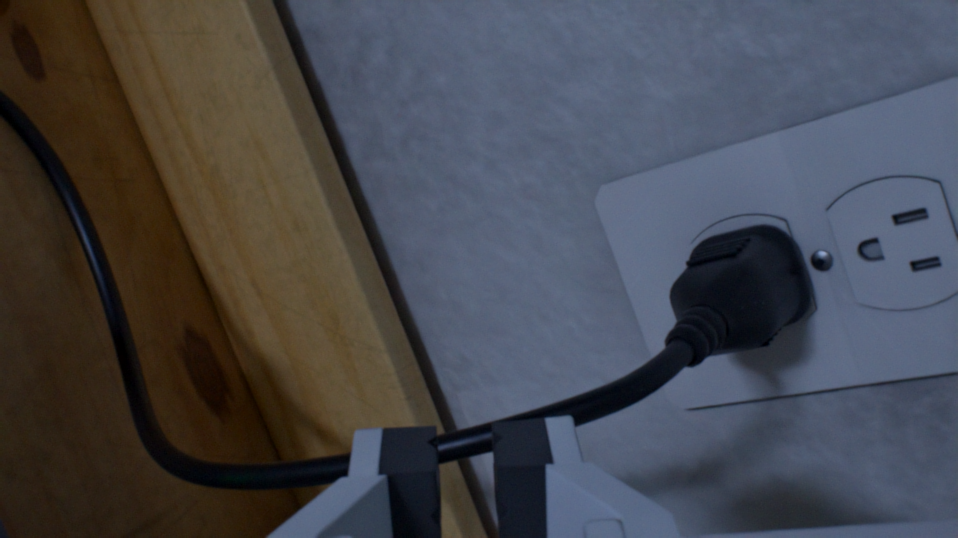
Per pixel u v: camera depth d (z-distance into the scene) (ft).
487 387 1.122
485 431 0.693
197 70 1.110
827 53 0.814
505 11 0.959
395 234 1.123
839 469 0.925
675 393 0.975
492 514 1.181
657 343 0.968
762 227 0.854
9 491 0.986
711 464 0.997
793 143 0.836
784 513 0.970
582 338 1.032
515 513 0.544
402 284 1.141
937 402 0.856
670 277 0.937
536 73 0.963
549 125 0.973
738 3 0.839
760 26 0.836
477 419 1.146
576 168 0.972
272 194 1.109
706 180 0.888
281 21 1.113
